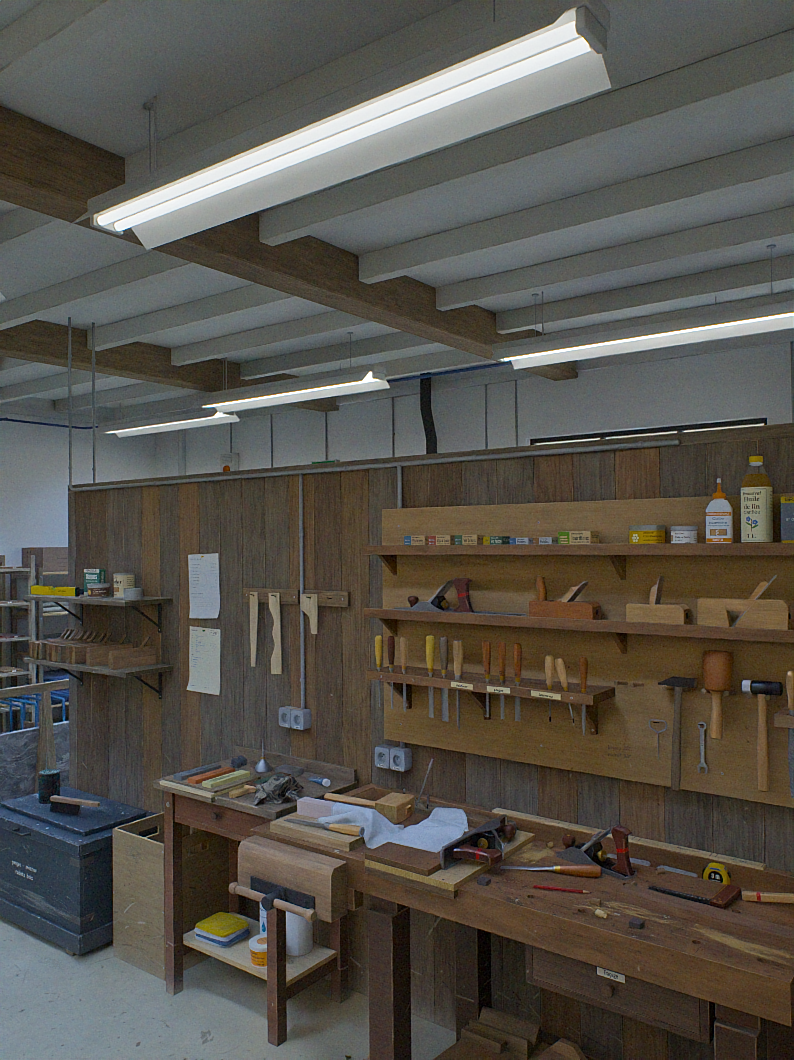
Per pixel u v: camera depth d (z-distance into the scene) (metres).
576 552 2.561
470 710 2.938
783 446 2.365
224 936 3.259
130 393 6.432
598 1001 2.027
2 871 3.962
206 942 3.298
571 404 5.347
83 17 1.787
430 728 3.040
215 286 3.984
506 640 2.852
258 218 3.099
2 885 3.962
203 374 5.439
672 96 2.180
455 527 2.977
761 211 3.137
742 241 3.186
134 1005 3.223
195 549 3.885
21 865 3.860
